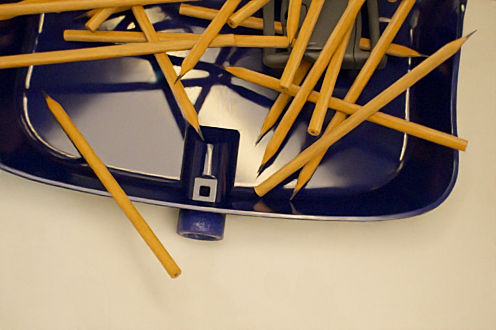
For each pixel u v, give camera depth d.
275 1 0.664
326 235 0.638
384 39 0.614
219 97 0.645
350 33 0.619
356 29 0.628
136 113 0.641
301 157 0.613
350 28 0.619
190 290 0.627
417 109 0.643
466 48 0.671
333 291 0.629
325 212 0.603
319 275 0.631
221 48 0.653
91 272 0.628
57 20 0.655
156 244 0.565
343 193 0.631
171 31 0.655
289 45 0.607
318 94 0.614
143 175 0.631
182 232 0.608
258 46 0.617
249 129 0.641
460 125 0.658
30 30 0.651
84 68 0.648
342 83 0.650
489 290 0.632
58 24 0.654
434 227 0.641
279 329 0.623
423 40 0.653
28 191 0.639
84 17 0.651
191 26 0.657
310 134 0.641
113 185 0.590
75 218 0.636
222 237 0.613
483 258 0.637
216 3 0.661
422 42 0.653
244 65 0.651
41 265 0.628
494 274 0.634
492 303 0.630
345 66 0.627
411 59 0.655
